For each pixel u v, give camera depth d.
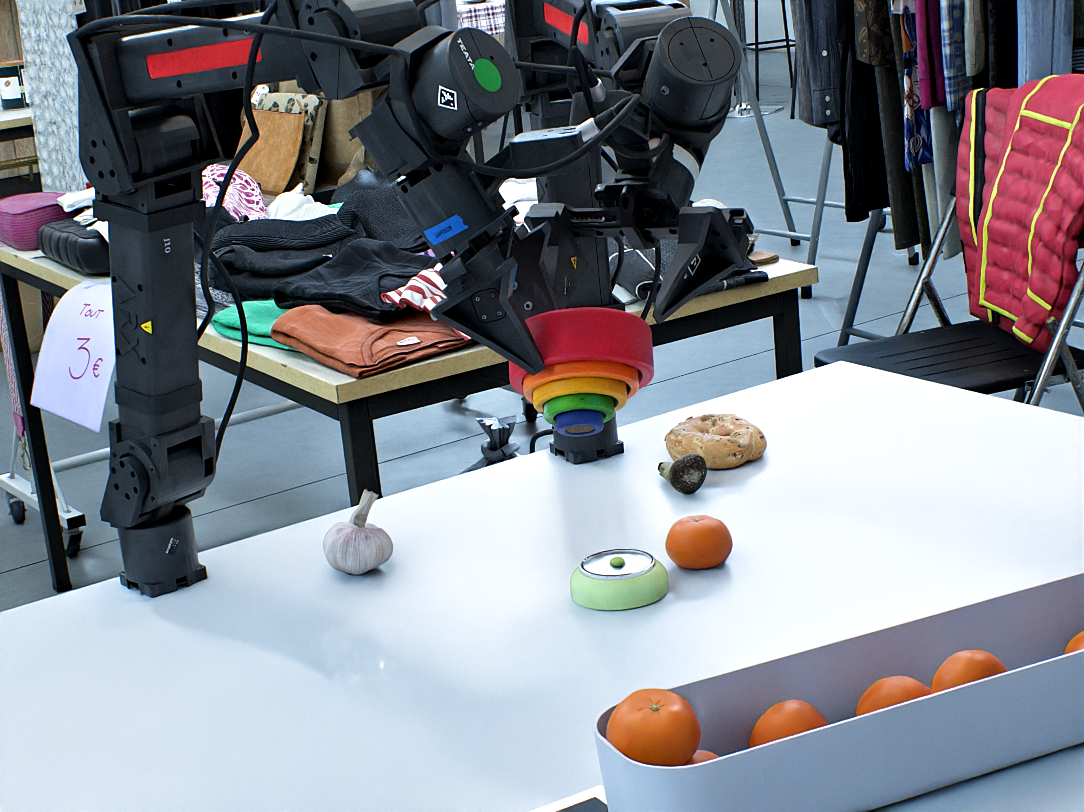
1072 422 1.782
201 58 1.367
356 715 1.318
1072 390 4.634
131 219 1.457
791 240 6.508
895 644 1.209
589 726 1.267
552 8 1.614
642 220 1.388
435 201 1.279
